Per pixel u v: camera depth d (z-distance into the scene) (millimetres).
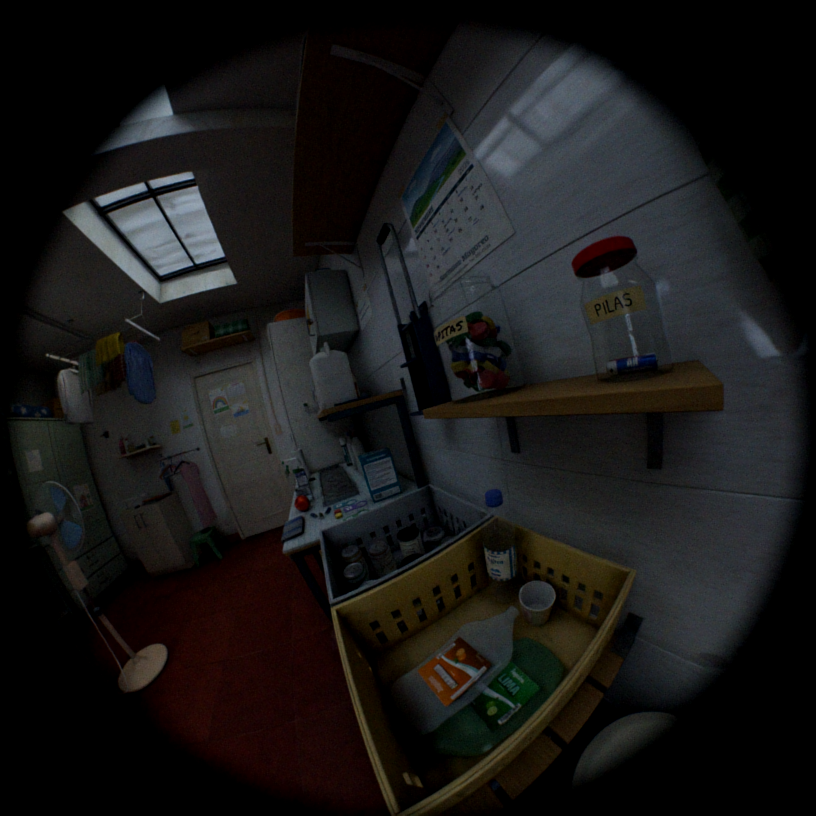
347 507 856
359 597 323
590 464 287
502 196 266
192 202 818
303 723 375
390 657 317
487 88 160
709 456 129
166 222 817
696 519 141
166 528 1343
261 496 2164
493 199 281
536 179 206
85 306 688
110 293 793
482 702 185
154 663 416
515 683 199
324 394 927
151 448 1513
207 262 1423
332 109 268
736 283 70
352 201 632
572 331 265
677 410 85
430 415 378
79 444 1000
